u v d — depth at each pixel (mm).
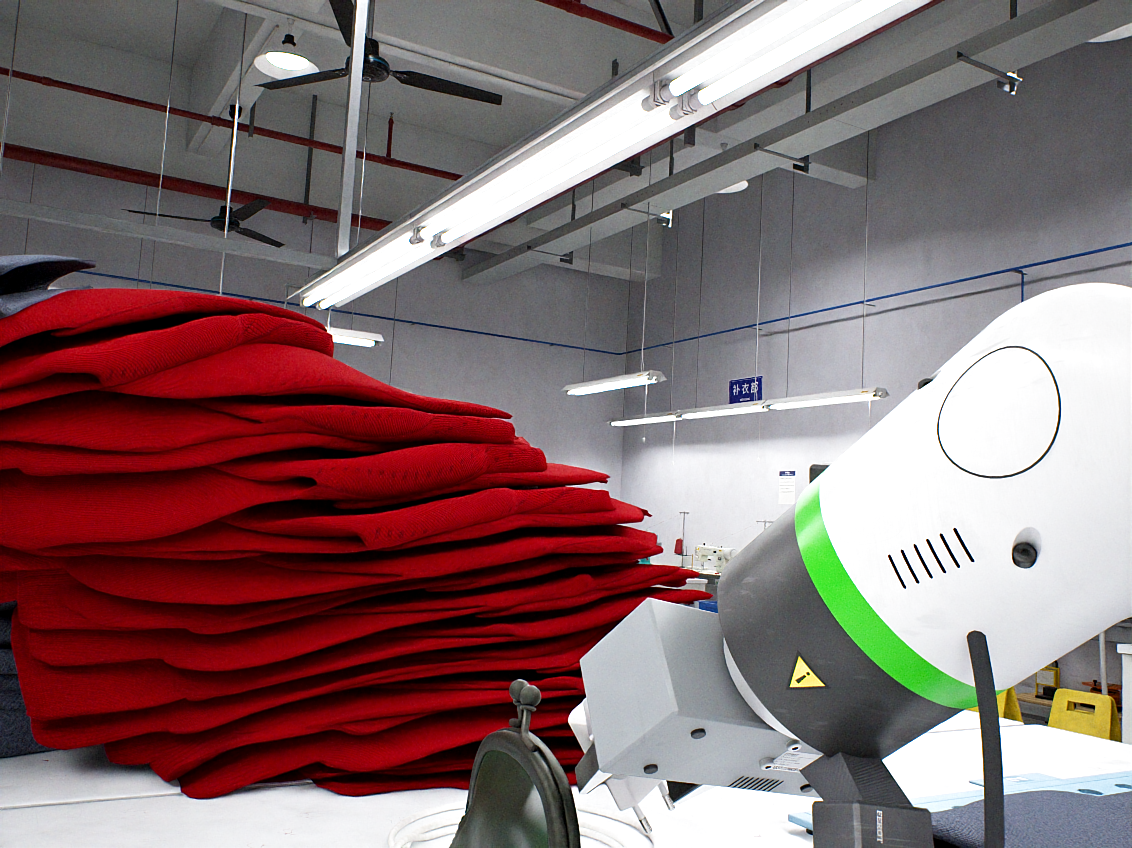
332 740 846
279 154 9055
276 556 888
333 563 883
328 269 3711
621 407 11446
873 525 349
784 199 9433
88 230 8782
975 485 321
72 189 8737
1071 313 310
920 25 5978
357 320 9950
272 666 867
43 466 792
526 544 927
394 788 831
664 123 2017
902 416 358
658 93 1903
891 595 344
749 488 9470
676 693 395
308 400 947
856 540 353
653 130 2054
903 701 363
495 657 934
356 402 1115
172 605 858
